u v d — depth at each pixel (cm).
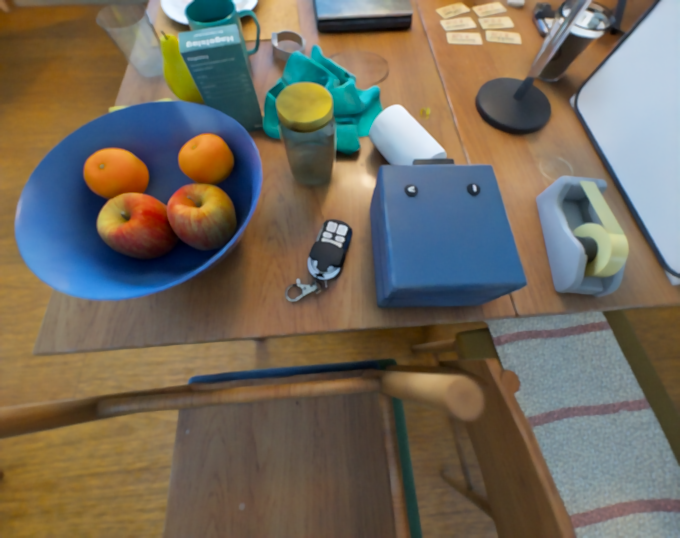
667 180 36.4
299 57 46.8
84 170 31.1
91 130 32.3
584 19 45.4
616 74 41.7
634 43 39.1
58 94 152.7
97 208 33.8
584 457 52.8
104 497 85.4
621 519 49.3
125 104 47.7
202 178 32.2
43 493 85.6
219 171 32.3
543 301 35.4
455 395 16.2
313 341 104.3
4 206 124.7
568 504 49.9
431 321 34.2
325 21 54.3
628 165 40.9
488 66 53.2
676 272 35.9
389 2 55.2
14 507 84.1
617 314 64.2
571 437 54.1
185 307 34.3
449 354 103.3
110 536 81.9
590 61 54.2
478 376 30.2
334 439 47.6
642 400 55.0
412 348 102.7
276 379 51.1
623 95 40.9
